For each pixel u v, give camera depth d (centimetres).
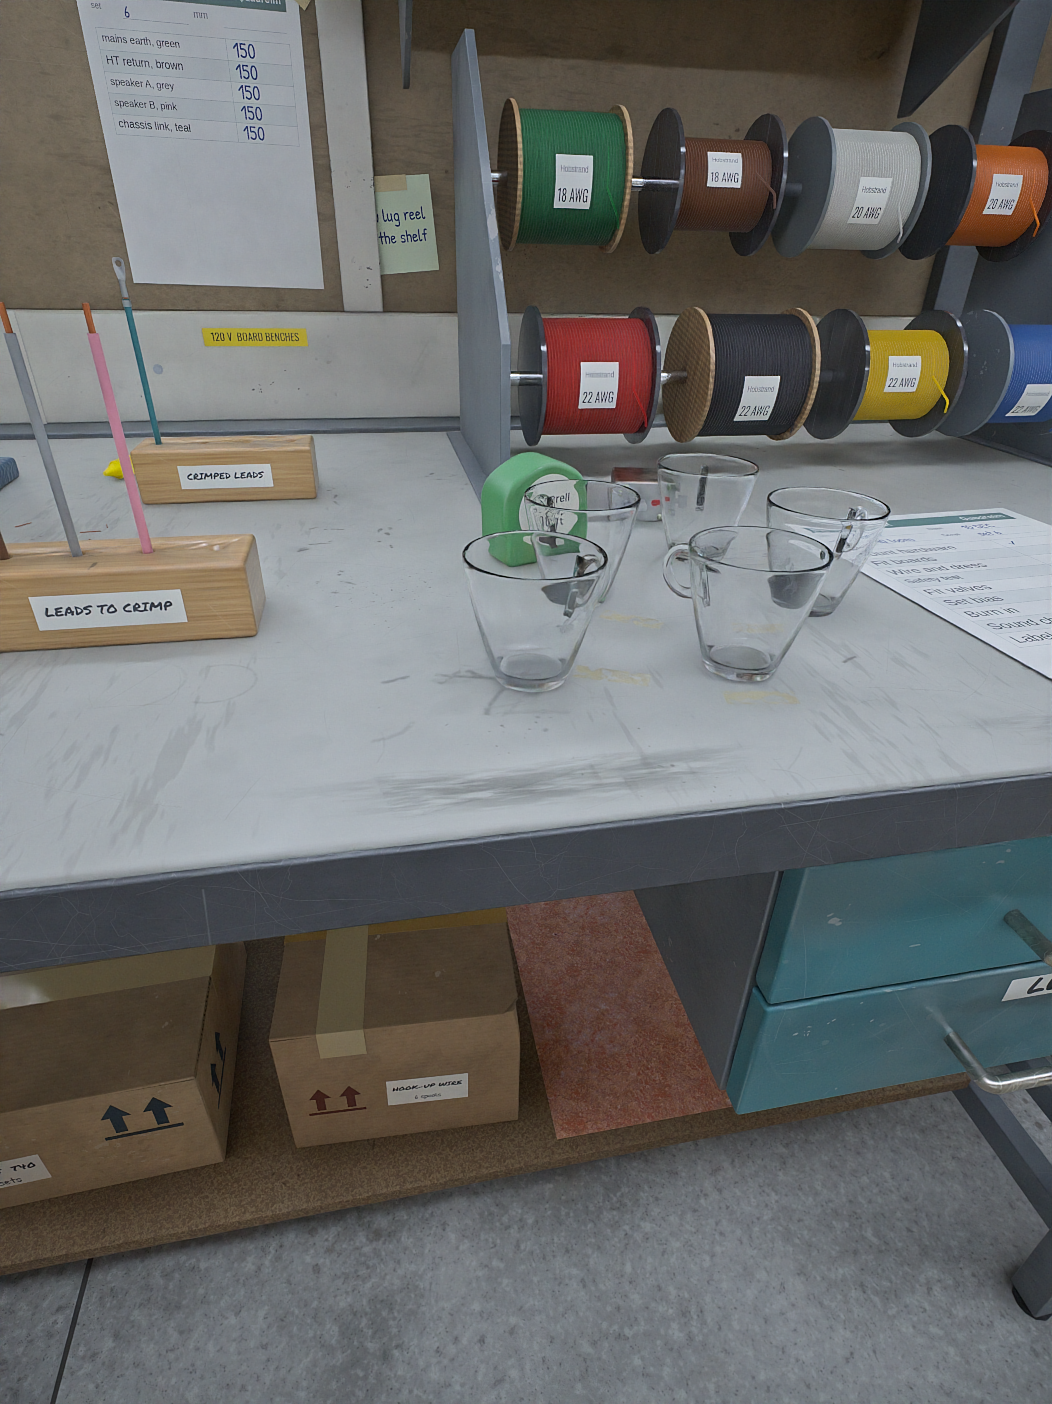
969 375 71.9
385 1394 82.6
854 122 86.6
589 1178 102.3
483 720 33.5
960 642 41.3
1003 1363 86.0
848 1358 86.1
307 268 83.6
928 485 69.9
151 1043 79.9
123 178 76.6
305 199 80.4
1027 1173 88.5
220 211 79.5
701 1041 52.5
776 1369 85.1
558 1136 88.1
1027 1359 86.4
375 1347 86.1
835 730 33.3
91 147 75.0
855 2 80.8
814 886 37.8
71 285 80.4
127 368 82.2
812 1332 88.1
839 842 30.5
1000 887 40.9
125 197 77.4
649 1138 88.2
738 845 29.4
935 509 63.2
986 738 33.0
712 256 91.0
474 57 59.4
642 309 63.6
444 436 84.1
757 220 71.0
